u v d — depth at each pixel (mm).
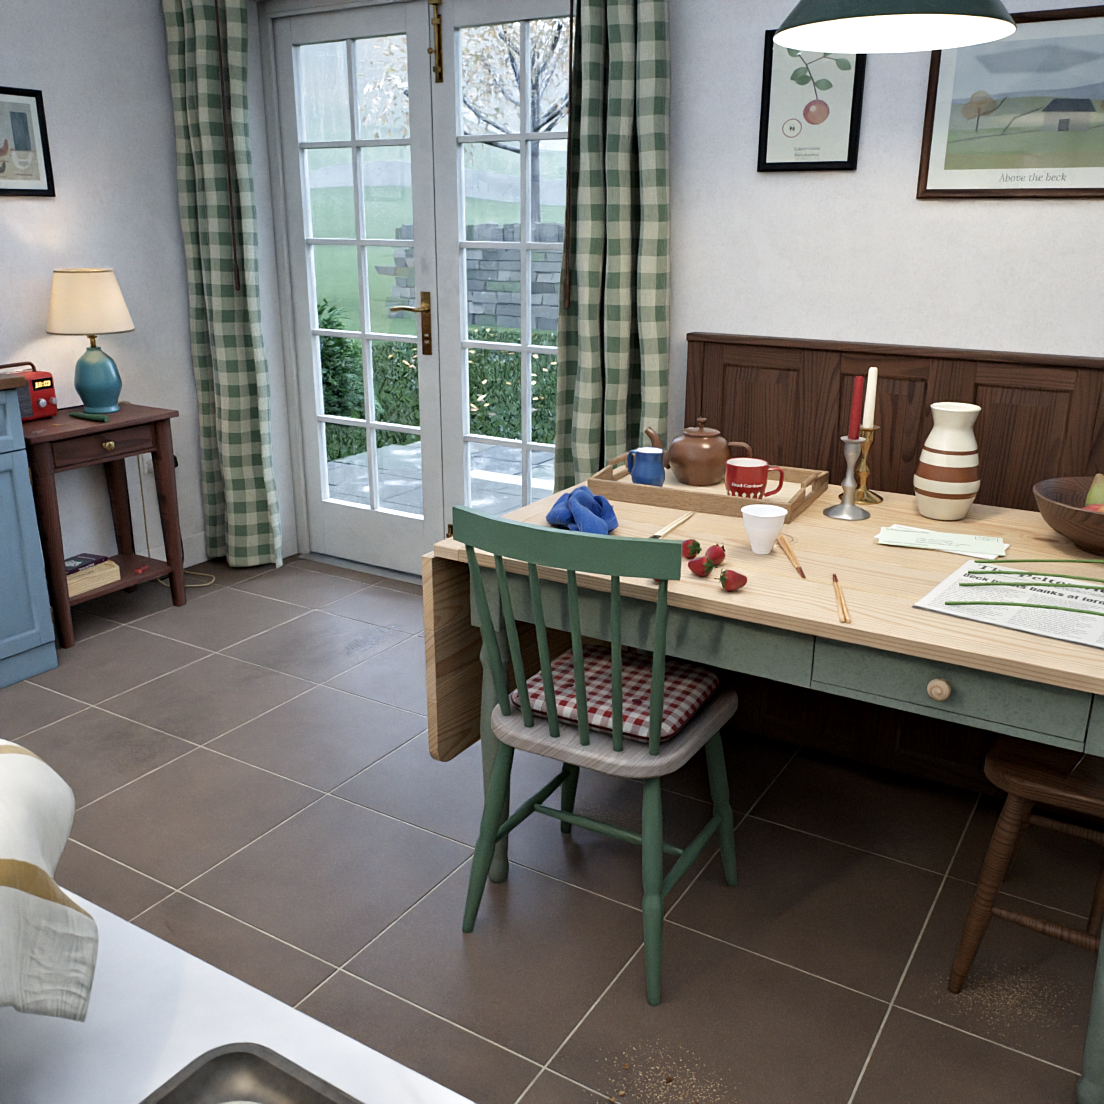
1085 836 2060
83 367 3433
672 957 1981
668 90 2781
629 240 2915
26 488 3039
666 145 2809
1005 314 2574
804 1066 1728
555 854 2299
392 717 2921
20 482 3020
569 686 1977
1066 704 1484
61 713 2939
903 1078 1705
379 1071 537
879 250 2690
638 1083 1693
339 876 2220
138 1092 523
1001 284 2562
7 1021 569
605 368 3032
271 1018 572
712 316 2973
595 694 1946
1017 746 1841
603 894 2164
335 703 3004
